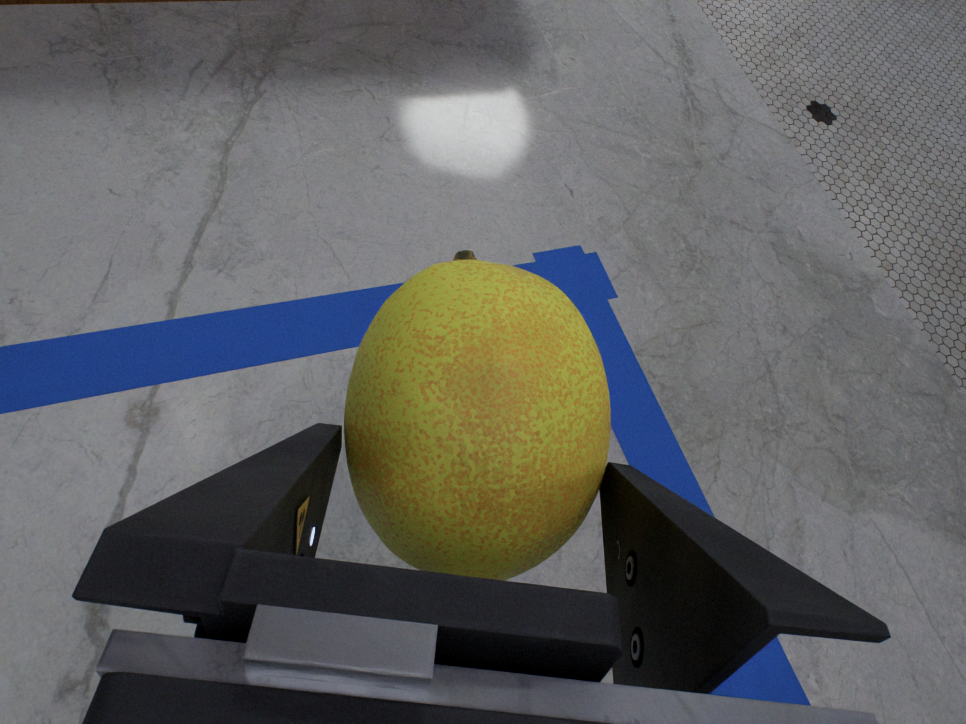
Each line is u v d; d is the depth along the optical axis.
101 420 0.349
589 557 0.376
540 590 0.093
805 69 1.970
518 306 0.177
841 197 1.739
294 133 0.466
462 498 0.167
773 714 0.092
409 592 0.090
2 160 0.404
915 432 0.473
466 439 0.166
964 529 0.445
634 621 0.156
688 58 0.613
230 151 0.446
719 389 0.450
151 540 0.094
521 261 0.461
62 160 0.413
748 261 0.512
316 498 0.160
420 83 0.517
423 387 0.169
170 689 0.082
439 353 0.170
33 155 0.410
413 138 0.489
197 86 0.465
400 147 0.482
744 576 0.114
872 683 0.381
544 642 0.090
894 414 0.476
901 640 0.398
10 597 0.304
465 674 0.089
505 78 0.542
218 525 0.101
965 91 2.124
